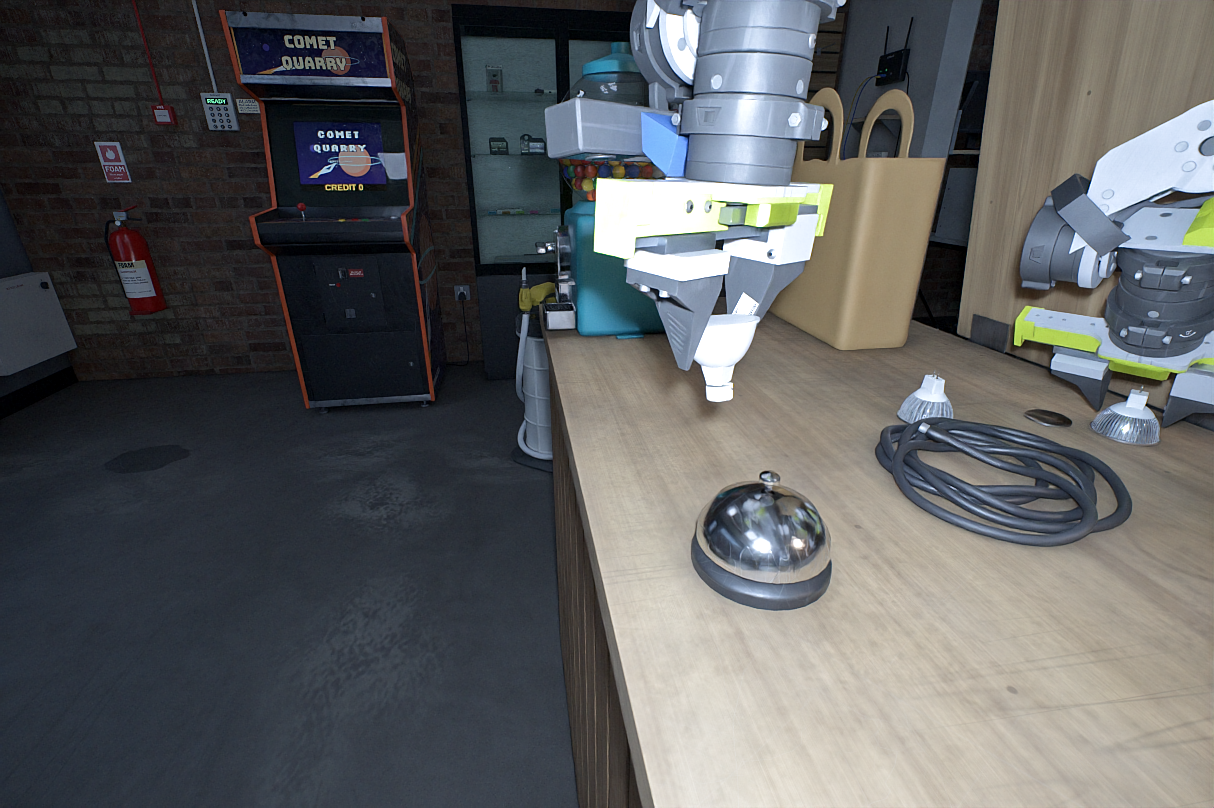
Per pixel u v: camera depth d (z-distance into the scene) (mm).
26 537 1829
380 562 1714
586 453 471
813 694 255
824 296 766
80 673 1336
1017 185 665
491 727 1207
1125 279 412
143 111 2746
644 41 312
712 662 271
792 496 324
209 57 2709
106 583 1626
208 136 2831
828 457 464
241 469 2244
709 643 282
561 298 836
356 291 2535
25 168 2754
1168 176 364
